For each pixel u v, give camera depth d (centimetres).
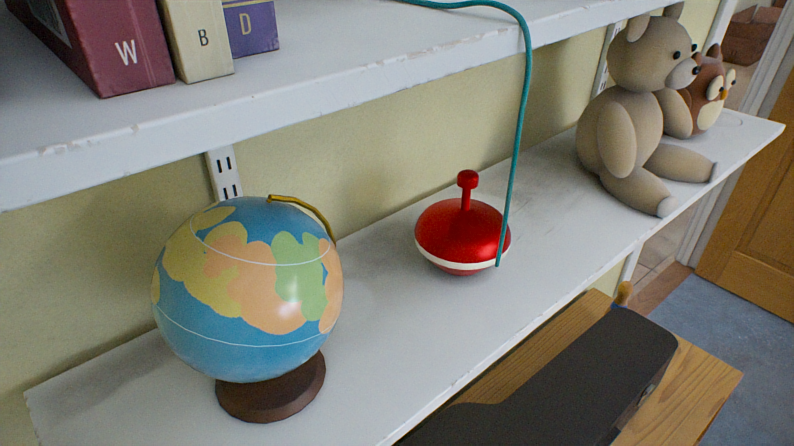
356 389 46.5
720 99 84.6
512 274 59.7
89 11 18.1
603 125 69.2
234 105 19.8
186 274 34.1
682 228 279.4
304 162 57.7
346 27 28.7
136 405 45.1
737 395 191.8
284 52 24.8
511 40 29.5
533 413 97.9
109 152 17.6
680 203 72.6
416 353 50.0
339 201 64.3
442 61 26.4
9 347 45.3
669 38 65.0
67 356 49.3
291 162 56.4
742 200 218.2
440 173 75.8
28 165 16.2
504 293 57.1
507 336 51.9
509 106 79.9
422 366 48.7
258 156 53.2
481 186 76.2
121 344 52.6
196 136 19.4
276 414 43.5
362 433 42.9
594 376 105.1
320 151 58.5
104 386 46.8
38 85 20.8
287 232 36.4
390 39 26.8
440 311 54.7
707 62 83.4
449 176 77.7
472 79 70.8
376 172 66.4
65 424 43.7
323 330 38.1
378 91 24.4
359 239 65.2
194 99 19.8
